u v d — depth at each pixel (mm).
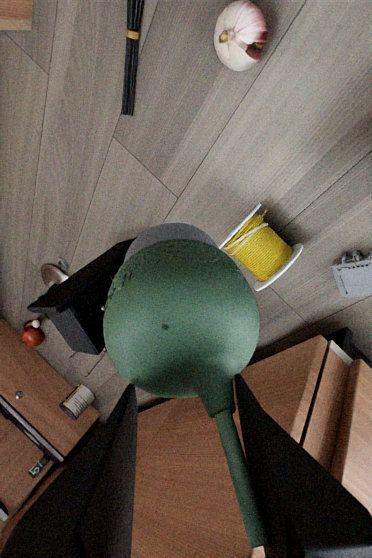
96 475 97
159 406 791
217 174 438
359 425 325
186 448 464
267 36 303
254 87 352
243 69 322
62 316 486
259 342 583
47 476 1612
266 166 395
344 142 334
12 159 691
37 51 489
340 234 391
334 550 69
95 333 496
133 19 375
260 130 374
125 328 131
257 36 291
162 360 134
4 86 574
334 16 283
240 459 116
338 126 329
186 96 400
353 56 291
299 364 384
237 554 237
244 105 368
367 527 72
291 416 317
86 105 496
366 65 290
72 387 1439
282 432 105
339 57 297
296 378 365
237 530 256
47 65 493
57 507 87
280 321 526
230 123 389
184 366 137
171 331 127
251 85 352
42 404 1346
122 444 120
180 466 433
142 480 505
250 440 117
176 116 423
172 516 351
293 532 76
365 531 71
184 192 487
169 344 130
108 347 142
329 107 324
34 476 1348
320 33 295
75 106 509
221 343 133
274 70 332
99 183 580
